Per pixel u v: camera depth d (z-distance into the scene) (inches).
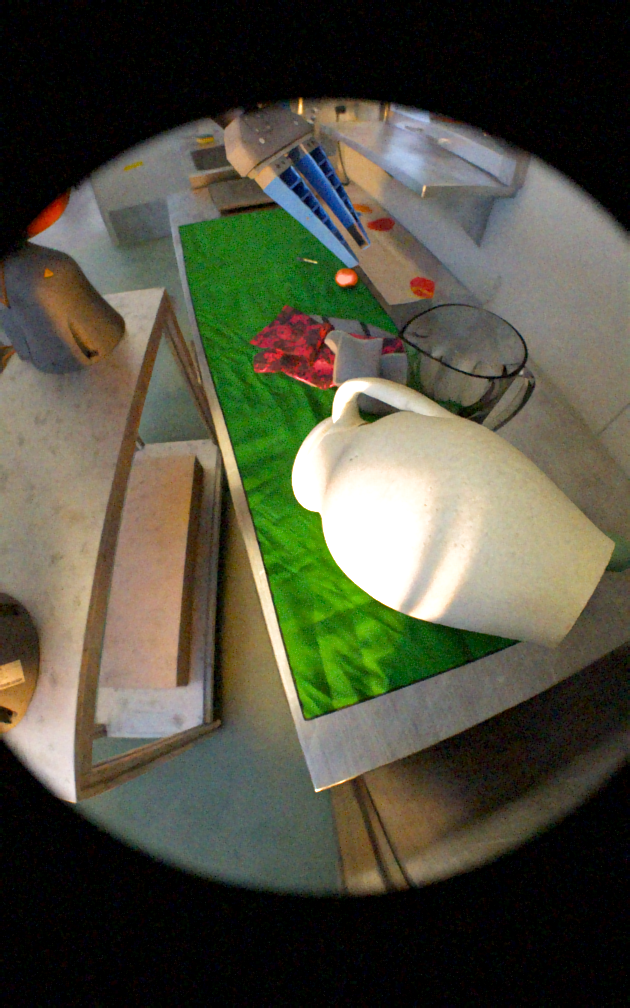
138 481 49.87
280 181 10.76
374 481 13.17
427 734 16.47
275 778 41.42
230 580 53.32
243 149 9.68
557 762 13.44
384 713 16.94
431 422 13.88
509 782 13.73
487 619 12.18
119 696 40.34
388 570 13.08
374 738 16.40
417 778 18.56
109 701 40.00
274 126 10.40
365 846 12.72
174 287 88.73
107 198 87.47
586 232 20.02
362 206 42.29
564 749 14.35
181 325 80.98
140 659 38.95
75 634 19.07
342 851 12.84
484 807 12.48
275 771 41.81
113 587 42.76
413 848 11.31
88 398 27.41
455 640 18.55
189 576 45.86
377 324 30.35
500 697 17.22
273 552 20.73
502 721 22.49
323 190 12.83
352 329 29.00
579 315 23.42
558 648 18.30
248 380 27.10
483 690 17.40
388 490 12.76
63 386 28.10
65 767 15.69
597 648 18.23
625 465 23.66
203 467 55.70
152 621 41.00
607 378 23.01
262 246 36.86
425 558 12.15
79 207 123.42
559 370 26.91
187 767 41.64
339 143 42.76
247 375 27.35
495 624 12.19
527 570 11.08
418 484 12.32
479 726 23.54
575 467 23.84
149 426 66.79
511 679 17.62
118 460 24.82
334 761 15.91
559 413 26.14
